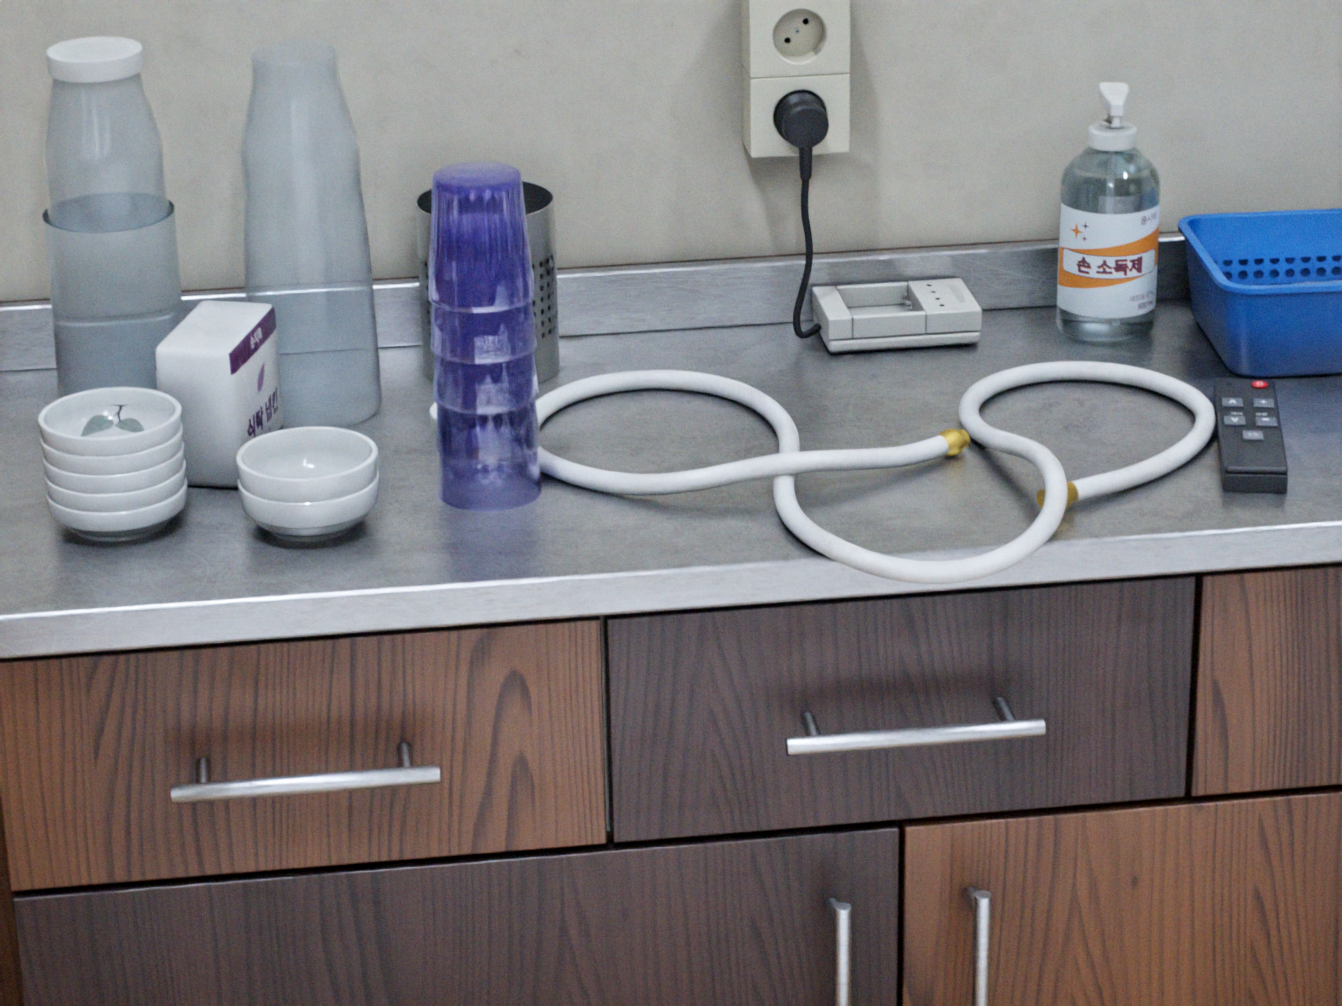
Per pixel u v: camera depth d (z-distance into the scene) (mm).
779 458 2148
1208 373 2353
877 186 2448
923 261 2459
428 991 2157
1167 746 2159
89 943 2110
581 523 2123
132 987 2127
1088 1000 2229
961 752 2140
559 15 2364
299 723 2068
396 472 2208
